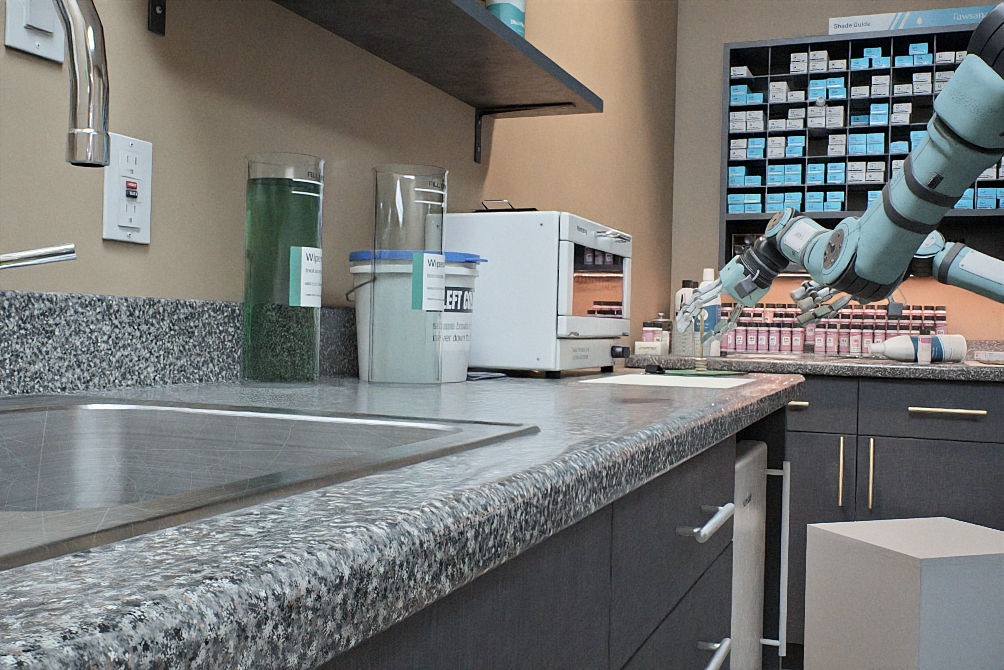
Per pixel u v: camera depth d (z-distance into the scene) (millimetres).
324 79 1478
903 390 2819
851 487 2868
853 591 2449
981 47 1069
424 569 400
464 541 436
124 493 860
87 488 854
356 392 1125
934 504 2788
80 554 328
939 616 2265
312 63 1447
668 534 957
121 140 1094
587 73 2669
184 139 1196
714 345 3109
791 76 3505
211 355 1219
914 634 2257
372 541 368
